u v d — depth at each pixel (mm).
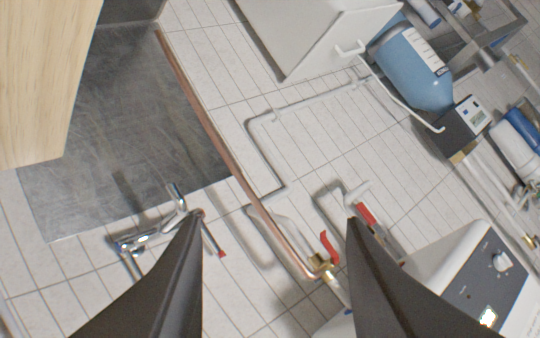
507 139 1727
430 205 1335
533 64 2936
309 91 1410
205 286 751
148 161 892
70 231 654
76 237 656
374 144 1406
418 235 1205
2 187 614
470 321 62
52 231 627
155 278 69
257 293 805
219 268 803
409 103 1565
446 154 1456
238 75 1273
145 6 1206
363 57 1736
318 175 1176
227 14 1435
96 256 655
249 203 980
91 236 680
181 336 66
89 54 983
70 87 199
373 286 79
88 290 591
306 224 1027
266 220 809
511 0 3298
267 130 1188
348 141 1346
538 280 1318
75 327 515
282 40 1318
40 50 164
